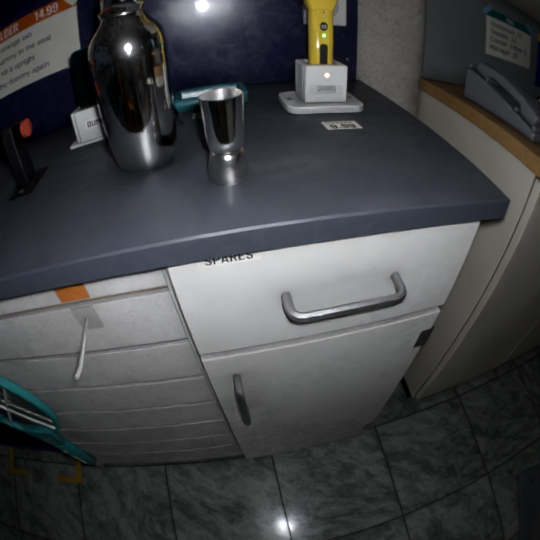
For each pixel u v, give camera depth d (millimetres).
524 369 1044
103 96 272
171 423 629
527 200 422
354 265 356
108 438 665
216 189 318
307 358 480
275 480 885
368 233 305
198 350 414
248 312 378
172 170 350
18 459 841
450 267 397
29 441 752
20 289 265
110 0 202
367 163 347
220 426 679
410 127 428
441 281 415
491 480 774
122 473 880
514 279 551
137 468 898
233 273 331
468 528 670
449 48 547
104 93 269
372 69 599
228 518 798
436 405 1010
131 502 811
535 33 461
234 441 776
